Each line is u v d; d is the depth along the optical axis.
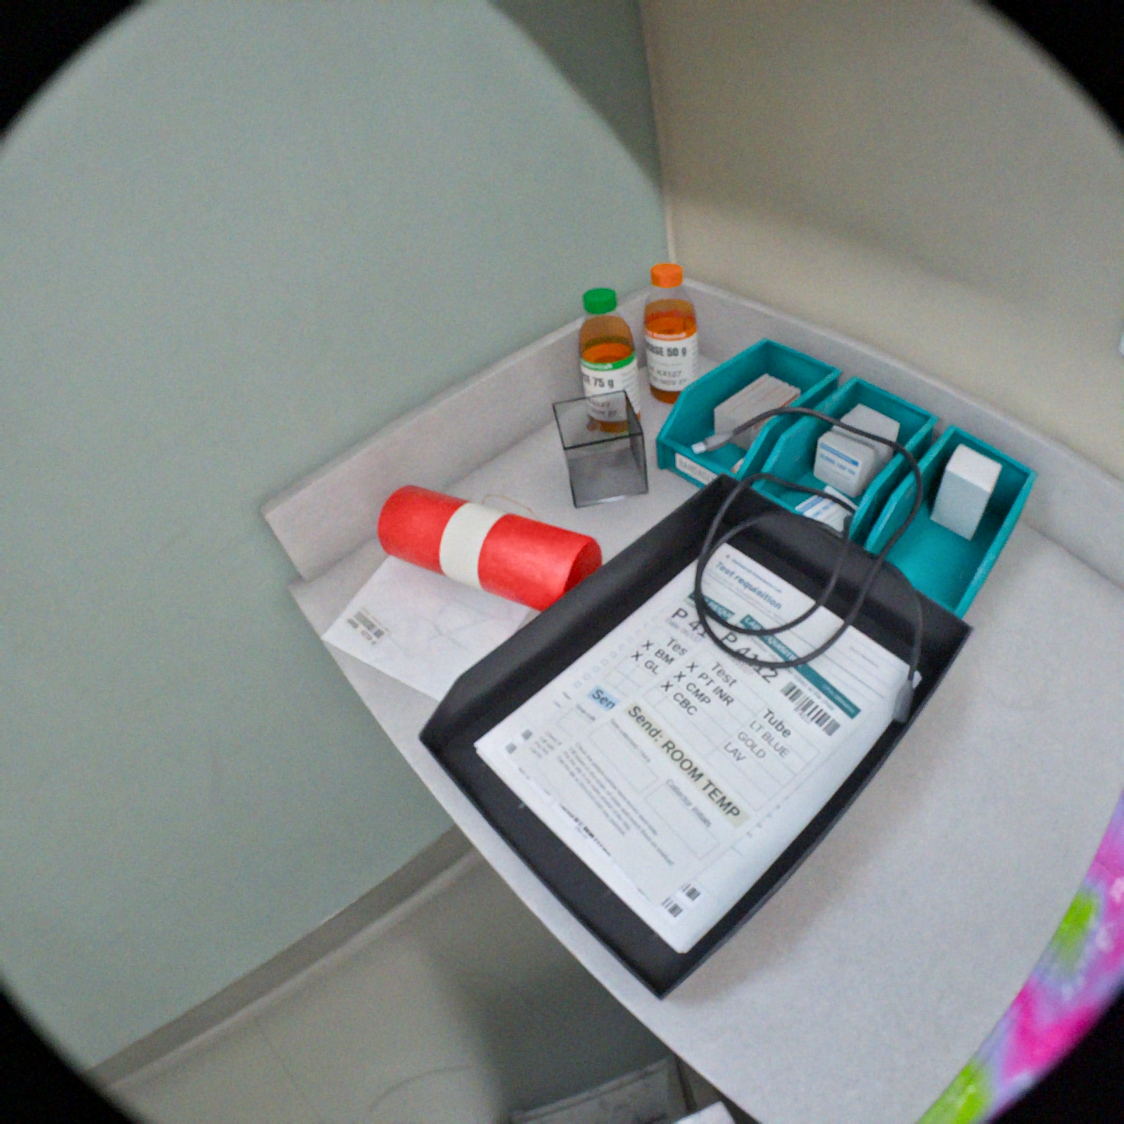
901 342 0.554
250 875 0.808
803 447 0.570
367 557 0.627
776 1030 0.294
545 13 0.433
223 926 0.822
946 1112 0.215
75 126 0.255
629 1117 0.715
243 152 0.364
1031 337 0.424
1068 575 0.469
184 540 0.512
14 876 0.487
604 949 0.353
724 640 0.491
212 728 0.637
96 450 0.410
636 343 0.751
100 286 0.345
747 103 0.497
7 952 0.501
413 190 0.482
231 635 0.600
